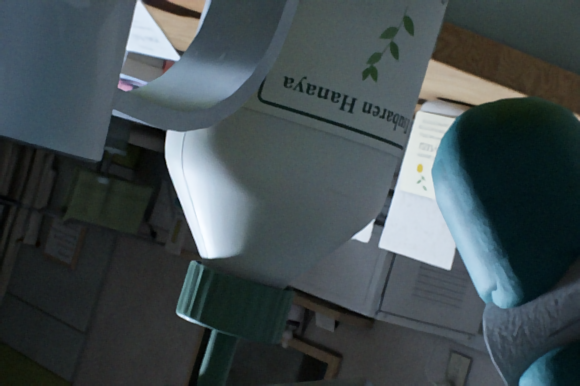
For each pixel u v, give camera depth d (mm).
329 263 3738
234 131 492
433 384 3967
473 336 3773
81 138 189
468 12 1276
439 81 1356
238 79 260
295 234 502
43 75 179
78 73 184
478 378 3847
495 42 1244
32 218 5703
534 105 198
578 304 187
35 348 5583
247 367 4564
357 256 3662
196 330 4851
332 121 491
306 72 489
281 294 516
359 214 506
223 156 493
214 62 265
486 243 195
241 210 498
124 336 5171
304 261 514
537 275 191
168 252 5080
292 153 489
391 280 3610
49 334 5527
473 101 1448
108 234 5370
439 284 3688
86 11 183
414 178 1502
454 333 3738
